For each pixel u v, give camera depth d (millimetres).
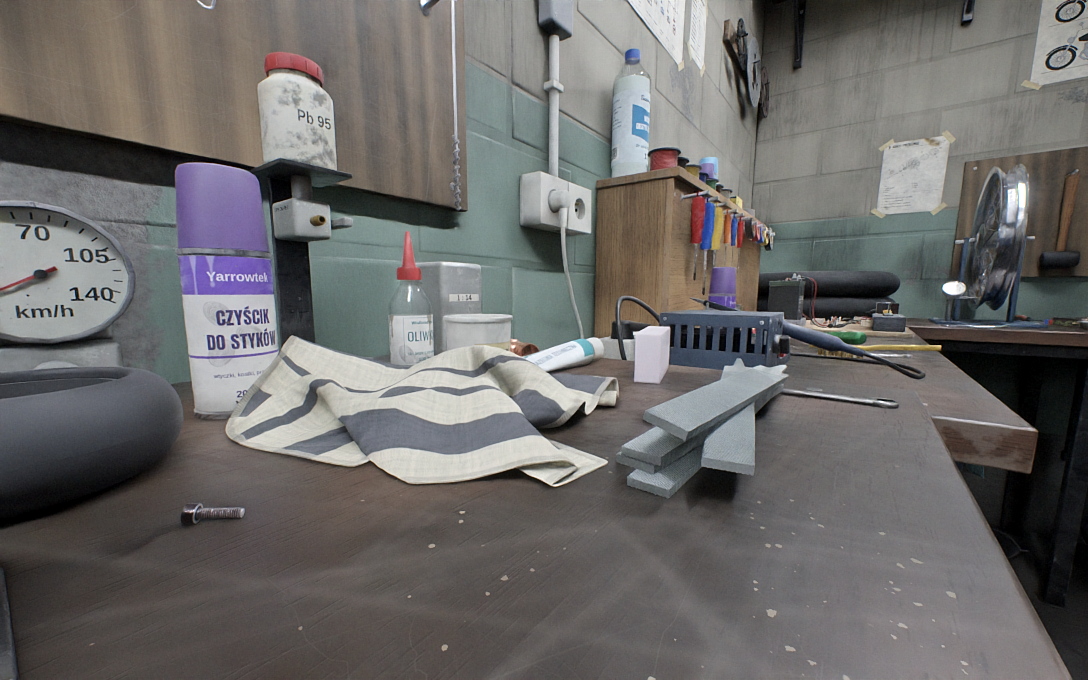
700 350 537
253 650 99
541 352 452
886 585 121
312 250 479
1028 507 1727
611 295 955
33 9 297
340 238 502
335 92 466
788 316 1214
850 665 95
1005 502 1736
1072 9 1524
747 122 1992
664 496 172
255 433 238
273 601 114
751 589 119
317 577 124
